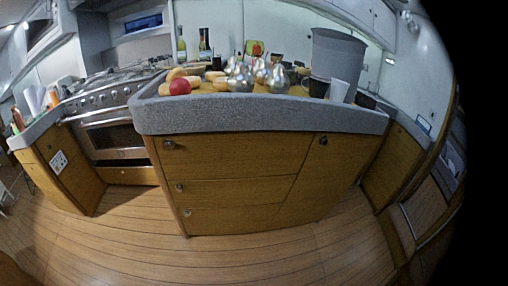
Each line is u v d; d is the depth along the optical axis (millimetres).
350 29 590
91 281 629
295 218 806
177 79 373
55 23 453
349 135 410
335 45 321
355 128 372
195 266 810
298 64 760
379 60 647
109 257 811
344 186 620
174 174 537
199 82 493
